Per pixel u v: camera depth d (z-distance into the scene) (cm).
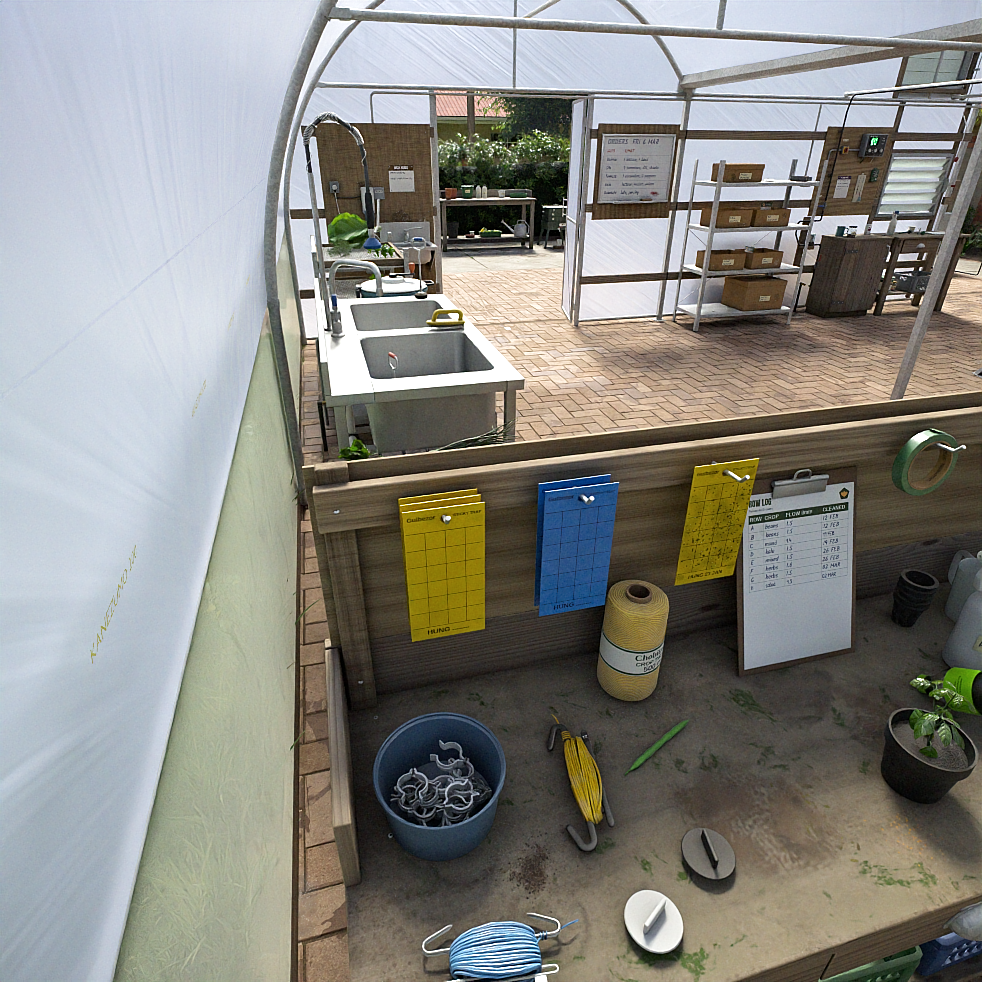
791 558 100.0
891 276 648.5
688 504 86.0
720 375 490.7
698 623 109.3
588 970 65.0
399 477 77.1
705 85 524.1
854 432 92.0
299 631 226.6
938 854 75.8
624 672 92.7
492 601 94.3
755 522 97.3
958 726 75.5
